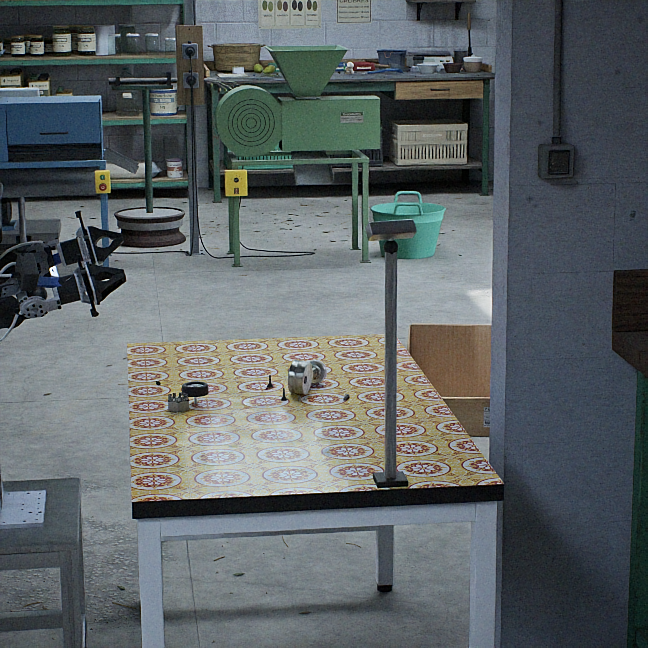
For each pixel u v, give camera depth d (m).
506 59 3.557
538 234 3.610
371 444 3.331
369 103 8.946
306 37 11.761
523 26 3.500
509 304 3.638
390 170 11.336
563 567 3.800
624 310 3.635
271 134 8.916
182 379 3.847
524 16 3.495
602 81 3.549
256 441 3.357
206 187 11.918
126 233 9.606
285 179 11.976
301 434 3.403
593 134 3.574
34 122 8.645
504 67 3.578
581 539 3.790
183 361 4.016
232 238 9.310
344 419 3.510
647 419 3.628
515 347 3.662
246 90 8.847
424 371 6.249
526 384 3.685
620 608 3.842
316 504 3.042
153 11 11.583
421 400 3.653
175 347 4.158
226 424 3.479
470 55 11.543
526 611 3.813
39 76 11.314
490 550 3.118
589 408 3.718
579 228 3.618
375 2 11.767
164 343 4.201
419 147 11.368
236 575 4.518
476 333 6.193
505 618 3.810
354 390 3.740
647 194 3.620
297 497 3.034
